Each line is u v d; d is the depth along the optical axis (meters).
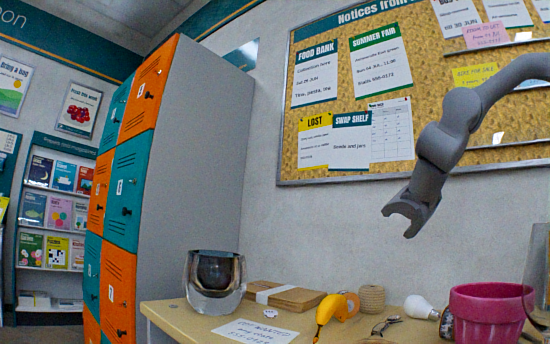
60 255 1.672
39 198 1.629
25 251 1.414
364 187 0.815
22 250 1.394
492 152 0.581
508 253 0.515
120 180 0.899
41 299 1.425
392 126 0.779
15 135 1.546
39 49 1.683
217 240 0.998
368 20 0.914
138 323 0.681
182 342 0.408
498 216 0.553
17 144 1.562
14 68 1.503
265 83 1.215
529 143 0.513
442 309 0.584
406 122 0.753
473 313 0.274
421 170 0.420
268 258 0.980
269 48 1.263
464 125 0.345
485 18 0.630
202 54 1.002
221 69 1.085
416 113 0.739
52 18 1.745
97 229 1.018
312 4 1.152
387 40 0.846
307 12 1.159
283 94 1.091
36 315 1.329
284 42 1.205
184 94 0.926
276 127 1.105
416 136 0.727
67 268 1.688
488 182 0.588
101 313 0.855
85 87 2.123
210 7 1.857
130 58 2.531
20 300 1.271
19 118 1.583
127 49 2.494
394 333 0.458
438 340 0.395
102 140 1.266
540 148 0.496
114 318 0.752
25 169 1.513
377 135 0.804
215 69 1.057
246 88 1.209
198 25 1.893
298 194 0.963
